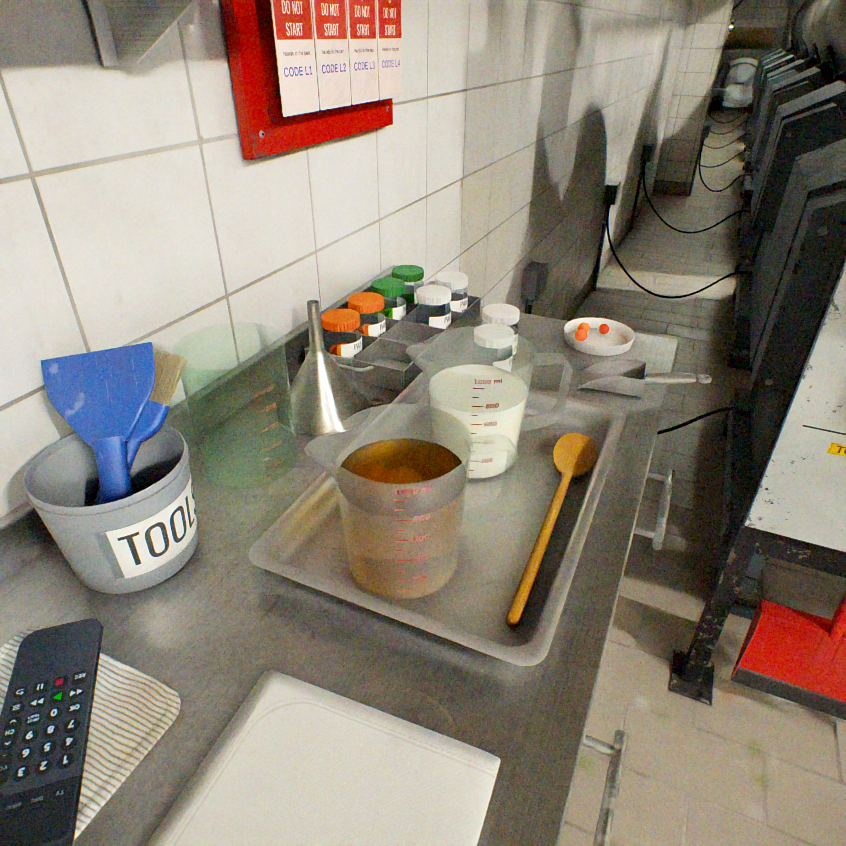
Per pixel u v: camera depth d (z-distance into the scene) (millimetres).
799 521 1081
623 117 3205
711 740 1297
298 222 850
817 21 5433
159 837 364
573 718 441
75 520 475
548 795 396
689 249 4246
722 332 3068
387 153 1032
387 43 860
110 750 415
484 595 535
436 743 413
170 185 635
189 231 673
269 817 376
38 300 534
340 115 849
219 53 655
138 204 605
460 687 461
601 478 631
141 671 470
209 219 697
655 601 1613
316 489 612
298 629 504
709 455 2173
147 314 647
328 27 733
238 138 709
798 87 3387
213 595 534
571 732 432
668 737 1302
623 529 609
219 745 411
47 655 453
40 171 512
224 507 632
